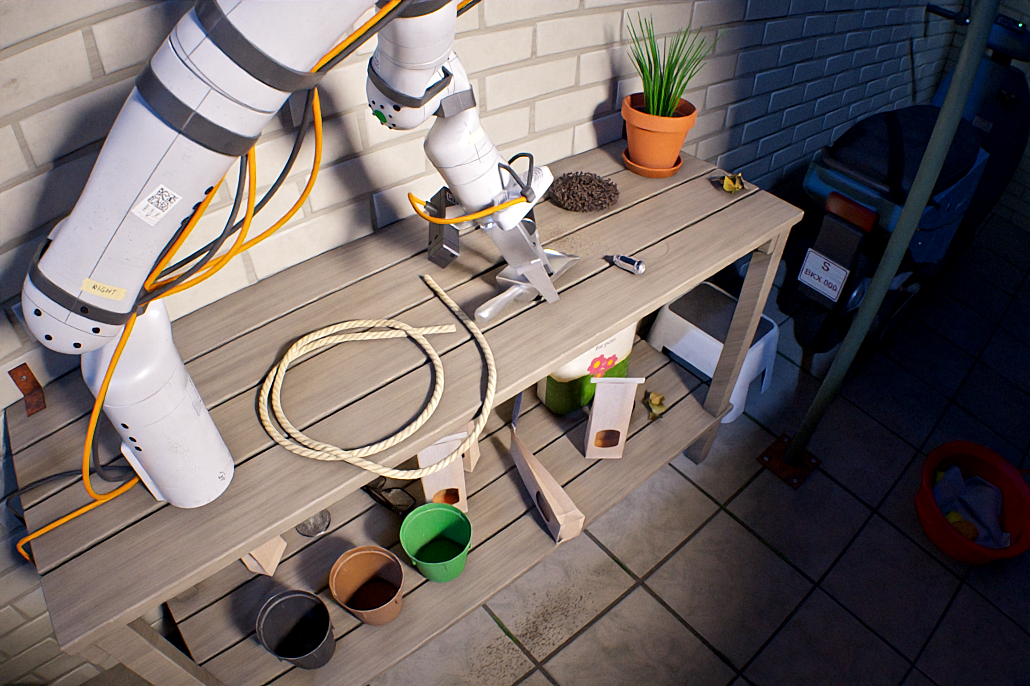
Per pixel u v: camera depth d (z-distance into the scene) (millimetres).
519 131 1085
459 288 892
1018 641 1177
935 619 1249
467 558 1187
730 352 1316
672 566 1387
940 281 2232
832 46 1668
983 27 751
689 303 1725
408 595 1126
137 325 503
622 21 1082
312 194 887
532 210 759
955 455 1479
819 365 1869
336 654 1035
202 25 310
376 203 977
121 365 488
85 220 366
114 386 481
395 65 518
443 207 752
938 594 1295
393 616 1074
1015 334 2009
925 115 1521
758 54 1435
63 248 374
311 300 873
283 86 353
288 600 1012
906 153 1291
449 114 613
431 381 760
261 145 788
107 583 545
